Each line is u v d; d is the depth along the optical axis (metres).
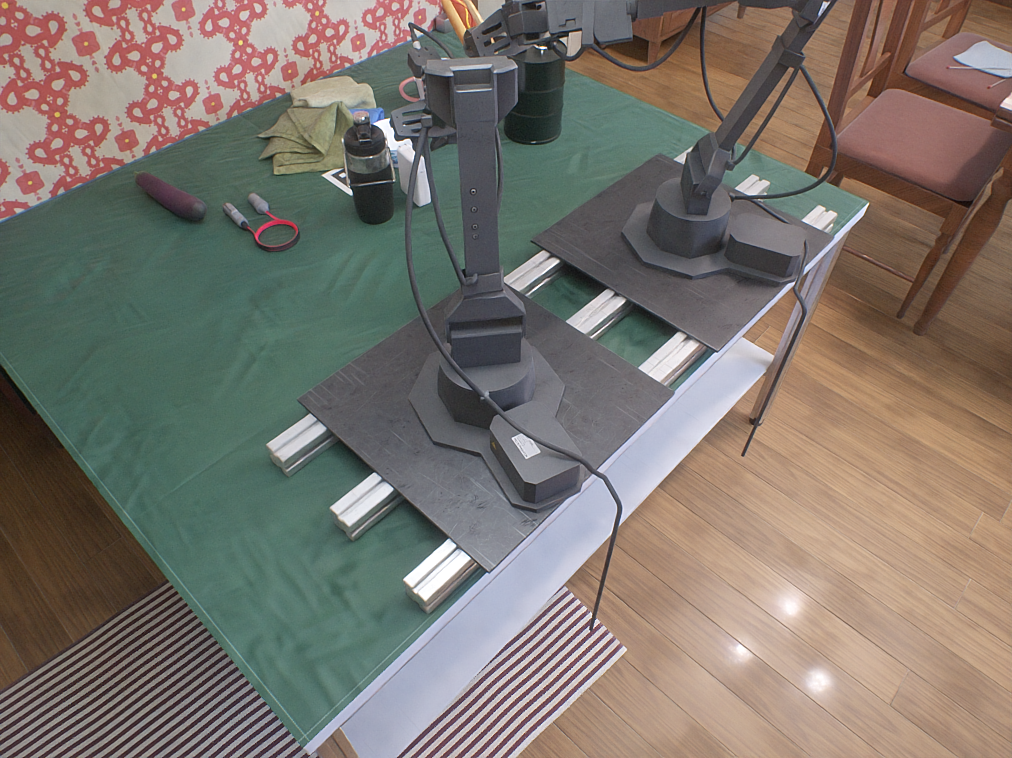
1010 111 1.560
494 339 0.919
